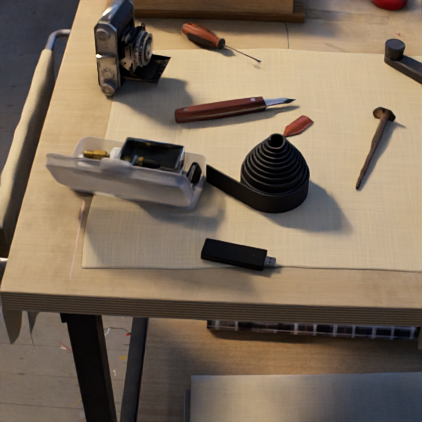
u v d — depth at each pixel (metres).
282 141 1.161
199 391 1.689
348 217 1.177
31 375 2.077
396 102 1.341
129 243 1.144
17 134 1.425
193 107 1.299
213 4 1.470
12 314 1.453
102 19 1.273
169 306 1.090
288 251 1.136
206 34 1.417
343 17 1.496
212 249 1.125
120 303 1.091
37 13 3.105
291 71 1.390
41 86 1.514
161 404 1.749
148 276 1.108
